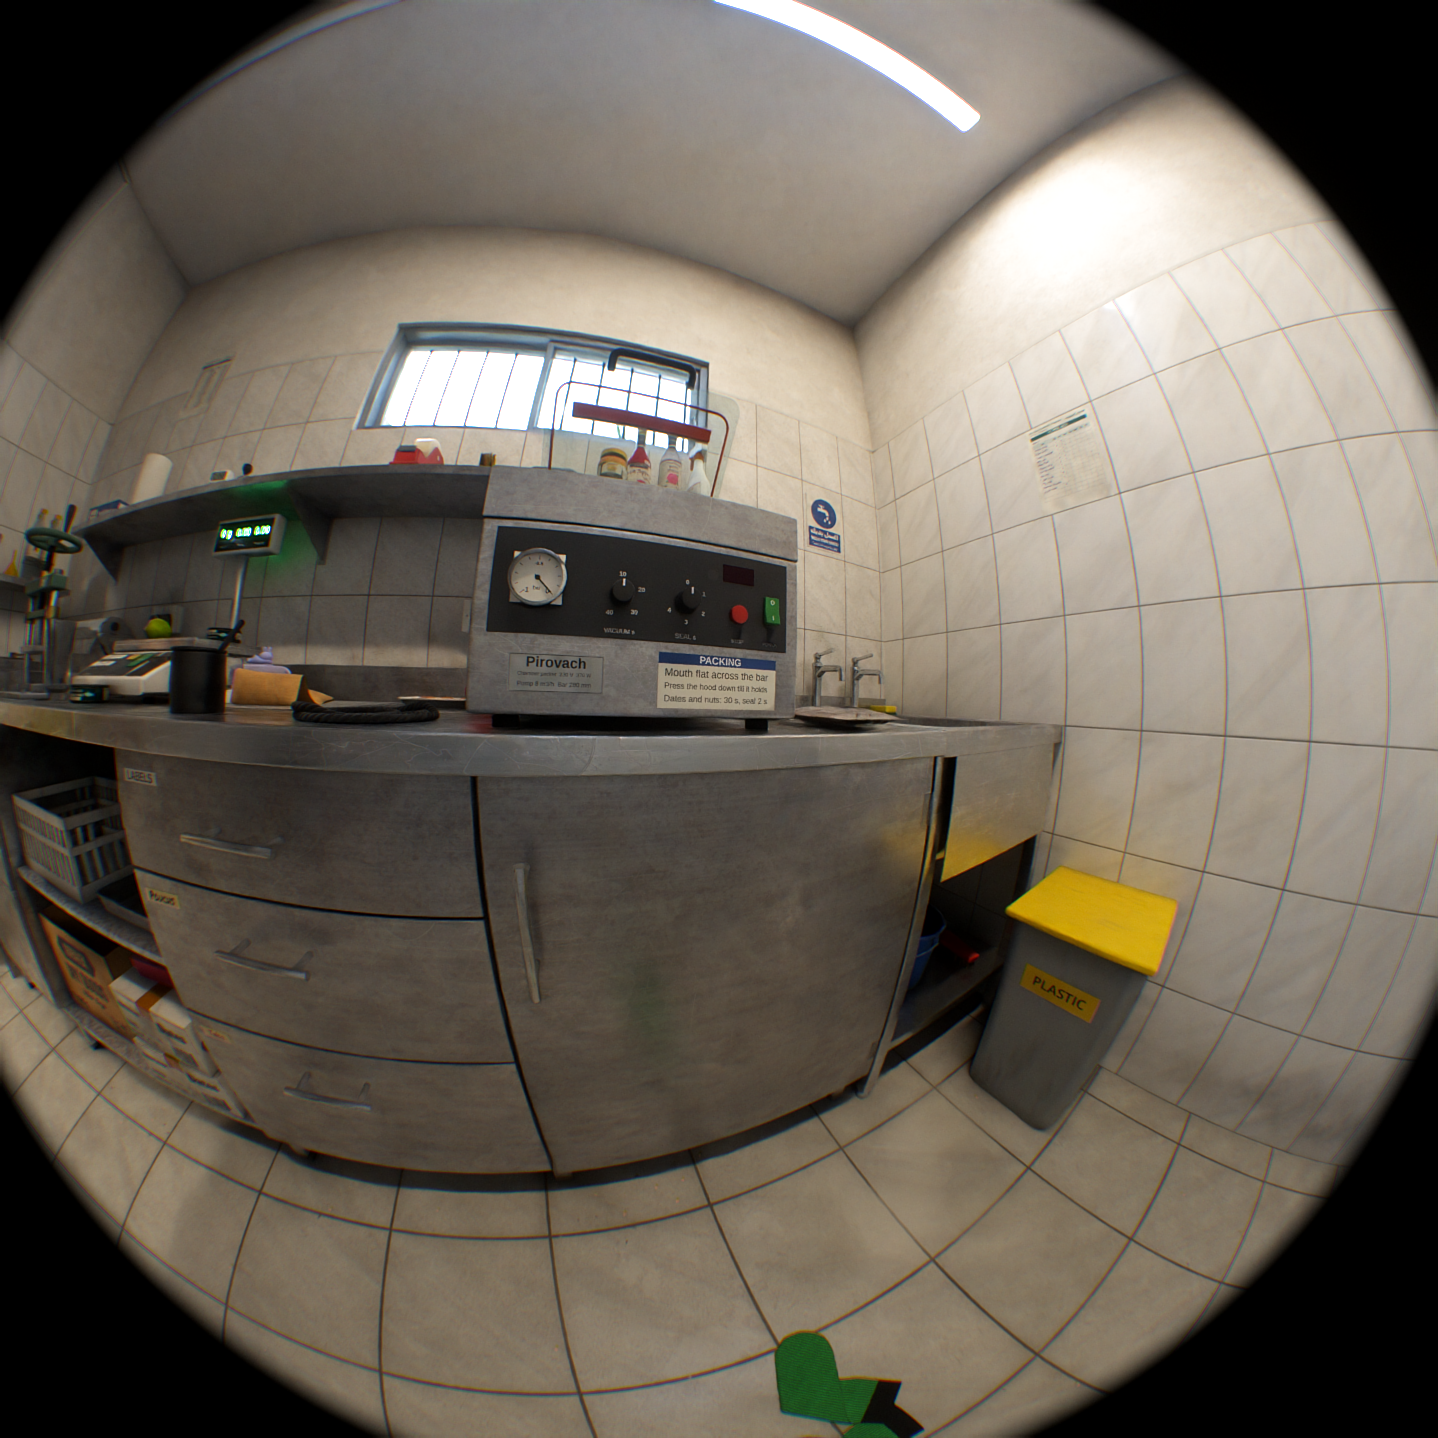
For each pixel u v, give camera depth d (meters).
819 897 0.450
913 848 0.516
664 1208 0.326
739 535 0.416
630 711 0.377
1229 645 0.325
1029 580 0.799
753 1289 0.167
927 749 0.487
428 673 0.815
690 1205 0.334
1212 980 0.238
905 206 0.629
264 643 0.641
